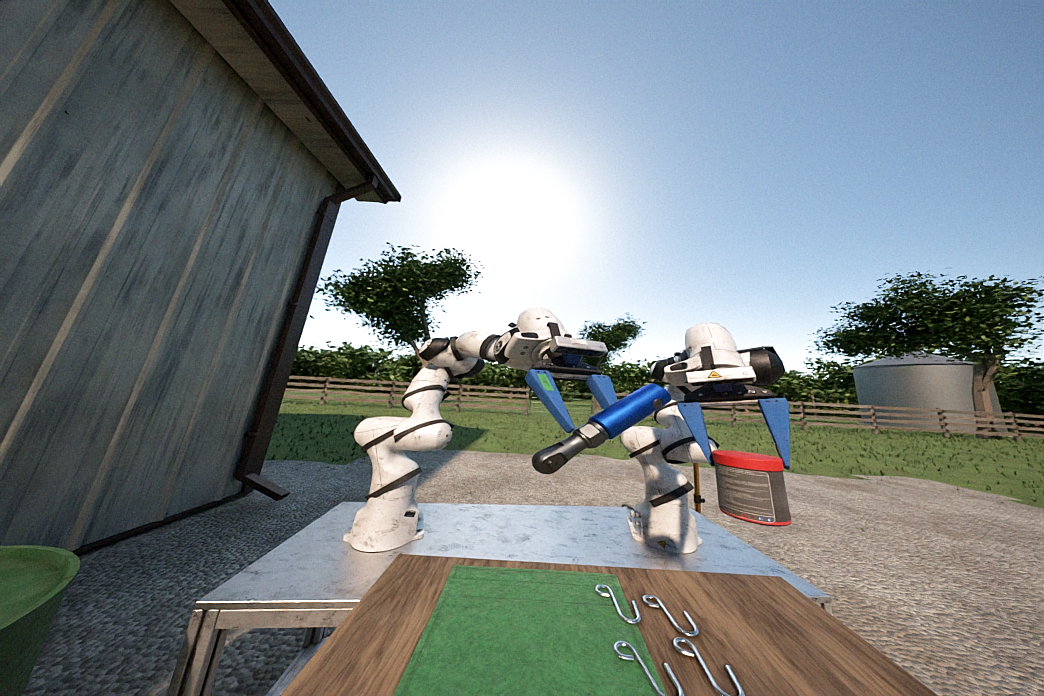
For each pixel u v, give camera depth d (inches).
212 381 70.71
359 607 14.71
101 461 54.06
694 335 23.21
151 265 58.49
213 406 72.11
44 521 48.24
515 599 15.73
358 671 11.44
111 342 53.97
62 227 47.40
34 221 44.72
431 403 32.90
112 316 53.73
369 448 29.20
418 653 12.26
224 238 71.10
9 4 41.23
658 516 30.42
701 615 15.36
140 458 59.44
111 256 52.51
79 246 49.30
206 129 65.59
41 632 14.93
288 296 90.49
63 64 46.11
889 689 11.82
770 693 11.40
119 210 53.49
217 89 66.94
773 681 11.90
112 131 51.80
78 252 49.25
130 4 52.55
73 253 48.74
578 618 14.63
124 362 55.82
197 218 65.40
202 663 18.71
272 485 79.22
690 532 29.97
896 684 12.05
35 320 45.63
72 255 48.65
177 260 62.53
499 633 13.48
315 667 11.51
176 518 65.64
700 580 18.34
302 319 95.54
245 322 78.03
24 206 43.82
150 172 56.59
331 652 12.18
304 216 93.73
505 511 36.43
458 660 12.04
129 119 53.72
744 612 15.74
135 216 55.62
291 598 20.12
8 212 42.57
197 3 57.09
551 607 15.28
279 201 84.68
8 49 41.46
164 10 56.98
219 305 71.33
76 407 50.53
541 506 38.61
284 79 70.72
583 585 17.18
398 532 27.57
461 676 11.38
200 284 67.10
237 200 73.37
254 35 61.71
